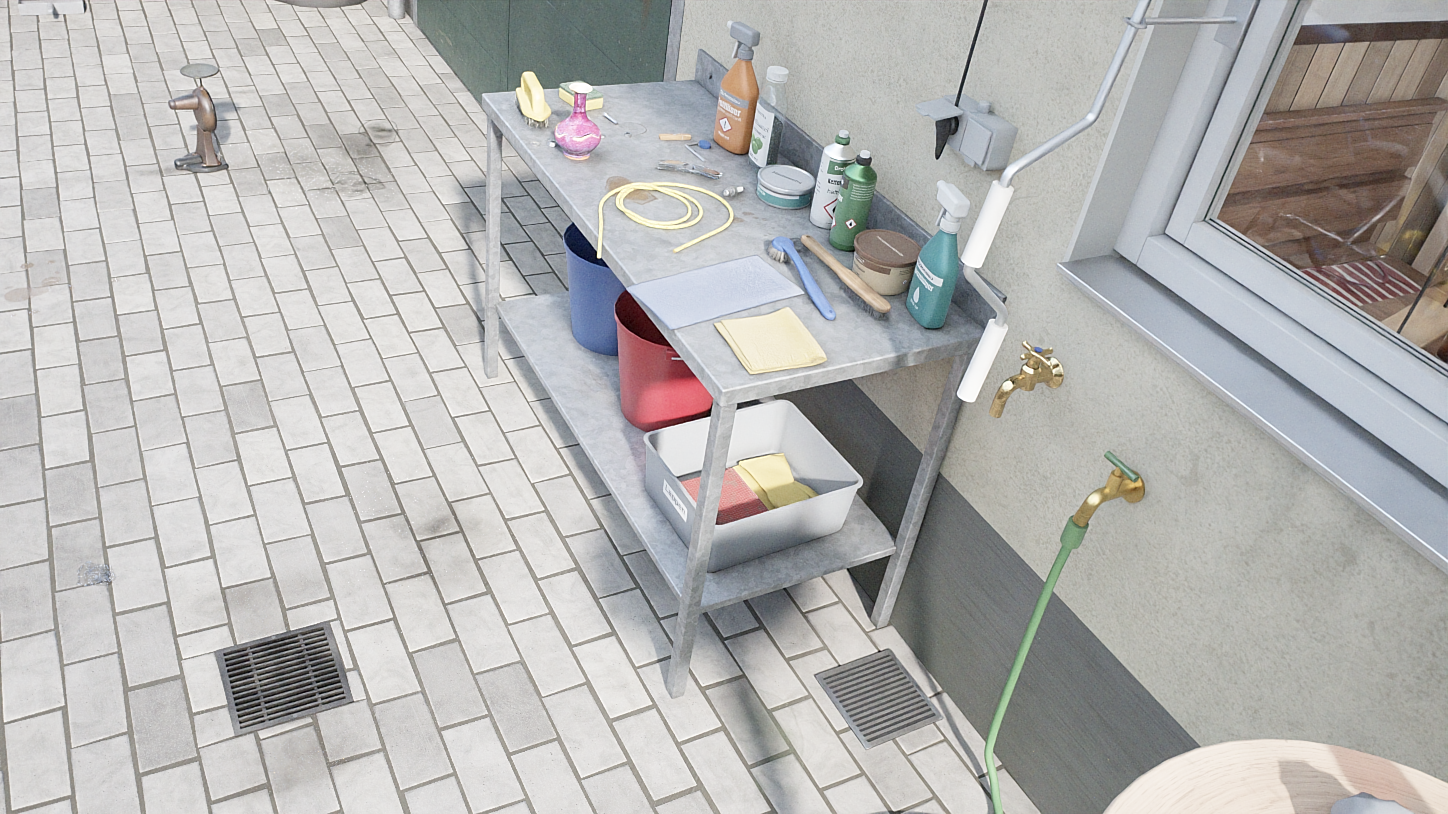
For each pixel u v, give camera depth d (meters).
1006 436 2.041
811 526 2.293
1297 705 1.591
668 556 2.237
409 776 2.031
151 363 2.868
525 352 2.732
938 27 1.988
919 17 2.028
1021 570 2.075
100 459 2.565
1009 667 2.160
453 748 2.091
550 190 2.274
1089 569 1.916
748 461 2.479
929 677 2.395
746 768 2.150
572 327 2.795
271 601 2.306
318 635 2.262
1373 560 1.445
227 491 2.542
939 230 1.927
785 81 2.304
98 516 2.425
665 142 2.475
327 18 4.964
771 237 2.189
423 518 2.563
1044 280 1.879
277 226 3.491
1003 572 2.122
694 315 1.915
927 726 2.288
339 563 2.416
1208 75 1.634
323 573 2.390
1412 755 1.445
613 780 2.086
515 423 2.883
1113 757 1.950
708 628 2.418
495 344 2.953
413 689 2.185
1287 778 0.922
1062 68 1.753
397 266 3.403
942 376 2.173
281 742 2.047
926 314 1.978
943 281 1.932
